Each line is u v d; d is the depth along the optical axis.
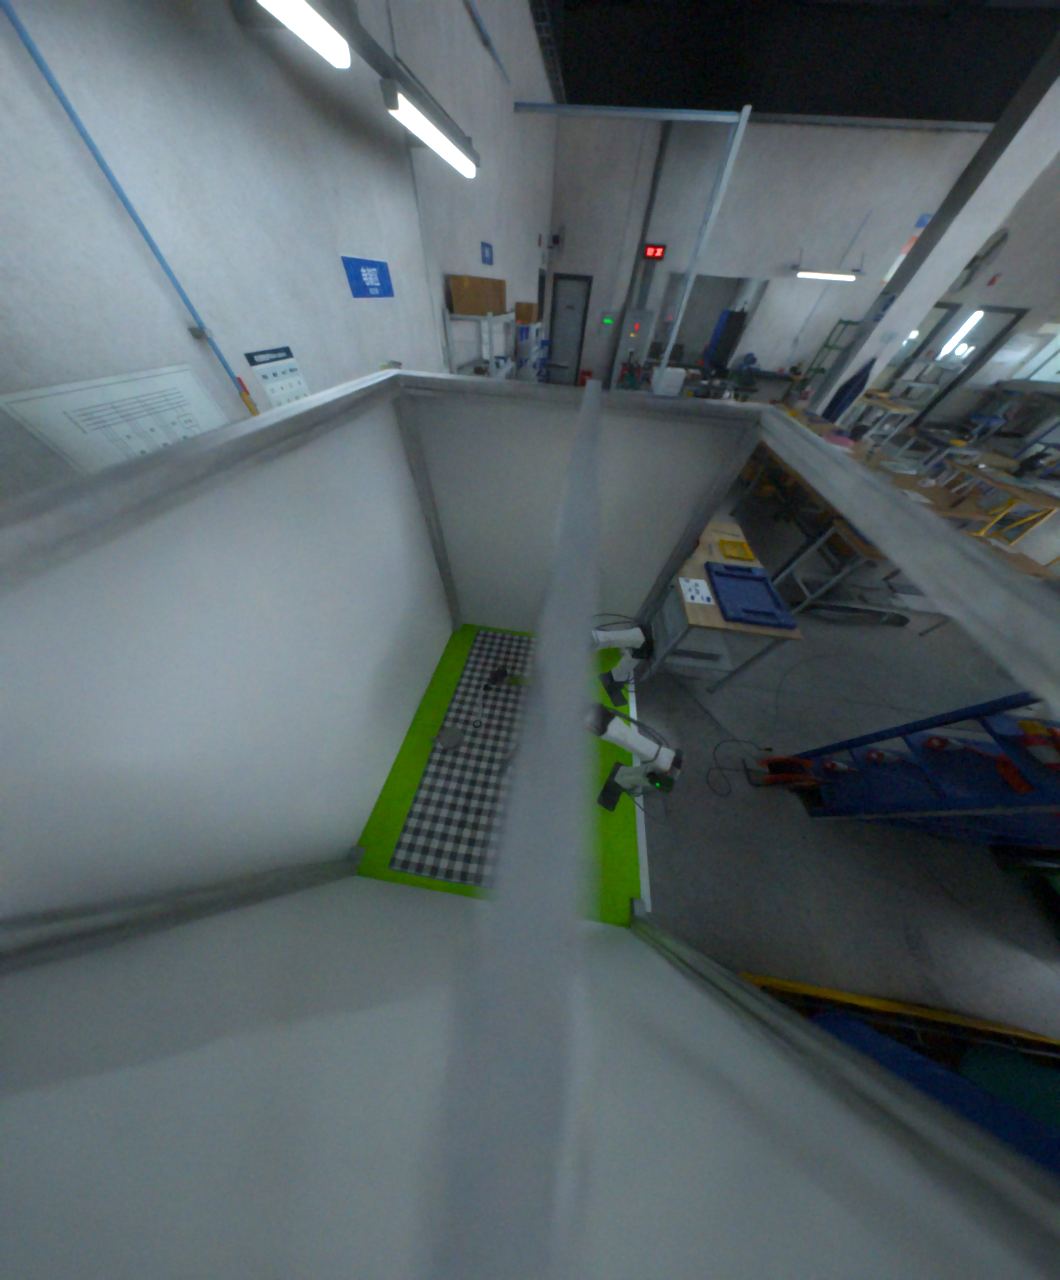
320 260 1.402
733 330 7.735
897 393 7.485
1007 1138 0.695
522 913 0.094
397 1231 0.152
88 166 0.755
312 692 0.642
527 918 0.094
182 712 0.409
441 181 2.228
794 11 4.364
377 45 1.026
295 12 0.767
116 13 0.757
